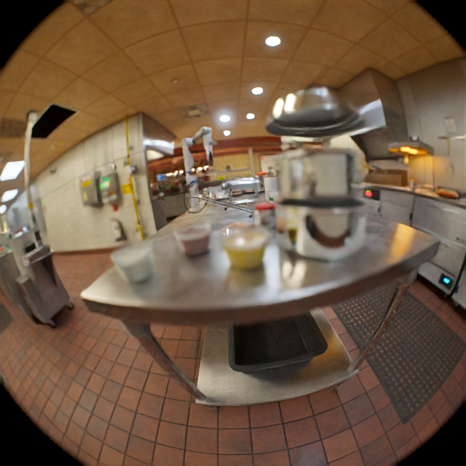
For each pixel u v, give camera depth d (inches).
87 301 6.47
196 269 9.69
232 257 9.06
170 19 18.11
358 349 25.34
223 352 24.26
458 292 14.02
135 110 75.65
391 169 62.70
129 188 95.68
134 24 14.31
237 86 75.05
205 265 10.12
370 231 11.74
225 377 18.99
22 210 85.32
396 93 39.54
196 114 110.31
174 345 35.10
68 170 85.27
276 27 27.03
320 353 17.05
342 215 7.64
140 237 106.27
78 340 27.09
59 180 86.20
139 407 14.81
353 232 7.95
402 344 19.55
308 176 8.00
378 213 60.21
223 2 14.77
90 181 83.20
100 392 14.20
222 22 24.48
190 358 31.39
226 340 27.10
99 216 99.68
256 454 7.34
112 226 95.43
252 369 16.74
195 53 40.50
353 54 31.98
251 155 235.98
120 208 99.31
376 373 16.72
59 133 50.49
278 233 11.21
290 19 21.67
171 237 16.71
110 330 36.26
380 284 6.92
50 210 92.80
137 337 8.60
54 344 19.76
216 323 6.81
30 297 19.33
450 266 19.68
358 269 7.19
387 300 36.08
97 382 16.55
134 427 9.22
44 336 19.69
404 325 24.22
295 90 79.39
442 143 26.28
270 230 15.52
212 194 33.97
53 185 86.33
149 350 9.46
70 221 98.47
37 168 67.05
